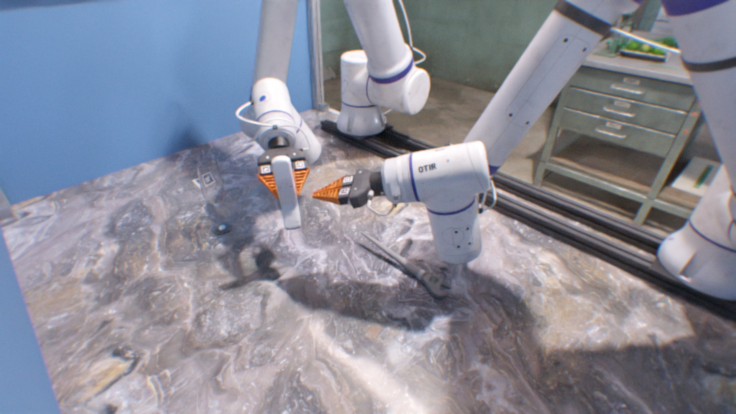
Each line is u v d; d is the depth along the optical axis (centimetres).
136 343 81.6
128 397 72.1
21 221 117.0
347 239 109.2
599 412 69.3
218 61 150.1
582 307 88.9
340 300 91.0
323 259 102.5
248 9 149.7
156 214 119.6
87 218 118.1
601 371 75.8
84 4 115.6
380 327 84.6
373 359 78.3
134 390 73.2
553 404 70.6
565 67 70.0
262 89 100.1
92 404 71.0
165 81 140.0
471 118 365.2
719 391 72.4
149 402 71.3
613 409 69.8
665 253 92.7
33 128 119.6
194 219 117.4
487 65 415.9
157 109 142.1
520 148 313.4
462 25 418.2
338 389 73.1
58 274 98.5
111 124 133.9
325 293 92.8
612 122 213.3
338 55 461.6
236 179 136.6
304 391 72.8
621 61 204.5
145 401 71.4
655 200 215.2
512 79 75.6
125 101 133.9
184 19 135.8
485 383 73.9
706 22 50.1
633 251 98.4
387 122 358.5
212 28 143.5
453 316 87.0
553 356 78.6
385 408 70.1
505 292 92.7
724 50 50.9
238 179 136.6
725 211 78.2
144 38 129.9
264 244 107.7
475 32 411.0
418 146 149.3
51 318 87.1
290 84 177.0
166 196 127.9
